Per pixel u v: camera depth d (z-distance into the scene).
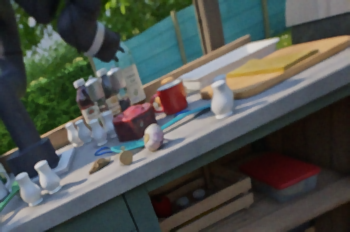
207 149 0.662
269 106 0.647
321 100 0.711
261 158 1.116
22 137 0.844
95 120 0.899
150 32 7.443
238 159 1.347
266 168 1.043
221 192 0.936
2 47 0.832
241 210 1.012
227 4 7.436
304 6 0.978
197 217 1.013
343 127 0.908
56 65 8.580
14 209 0.750
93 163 0.740
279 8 7.630
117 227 0.743
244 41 1.134
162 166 0.658
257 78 0.765
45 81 8.199
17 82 0.836
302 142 1.095
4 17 0.768
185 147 0.649
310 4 0.956
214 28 1.151
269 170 1.024
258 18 7.674
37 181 0.854
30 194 0.685
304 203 0.926
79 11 0.653
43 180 0.707
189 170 0.720
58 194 0.707
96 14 0.669
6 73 0.834
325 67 0.682
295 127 1.095
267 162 1.074
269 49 0.970
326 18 0.936
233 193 0.949
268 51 0.973
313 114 0.992
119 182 0.653
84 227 0.723
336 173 0.983
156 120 0.842
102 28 0.708
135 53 7.613
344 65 0.644
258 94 0.718
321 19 0.952
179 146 0.647
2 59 0.851
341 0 0.863
